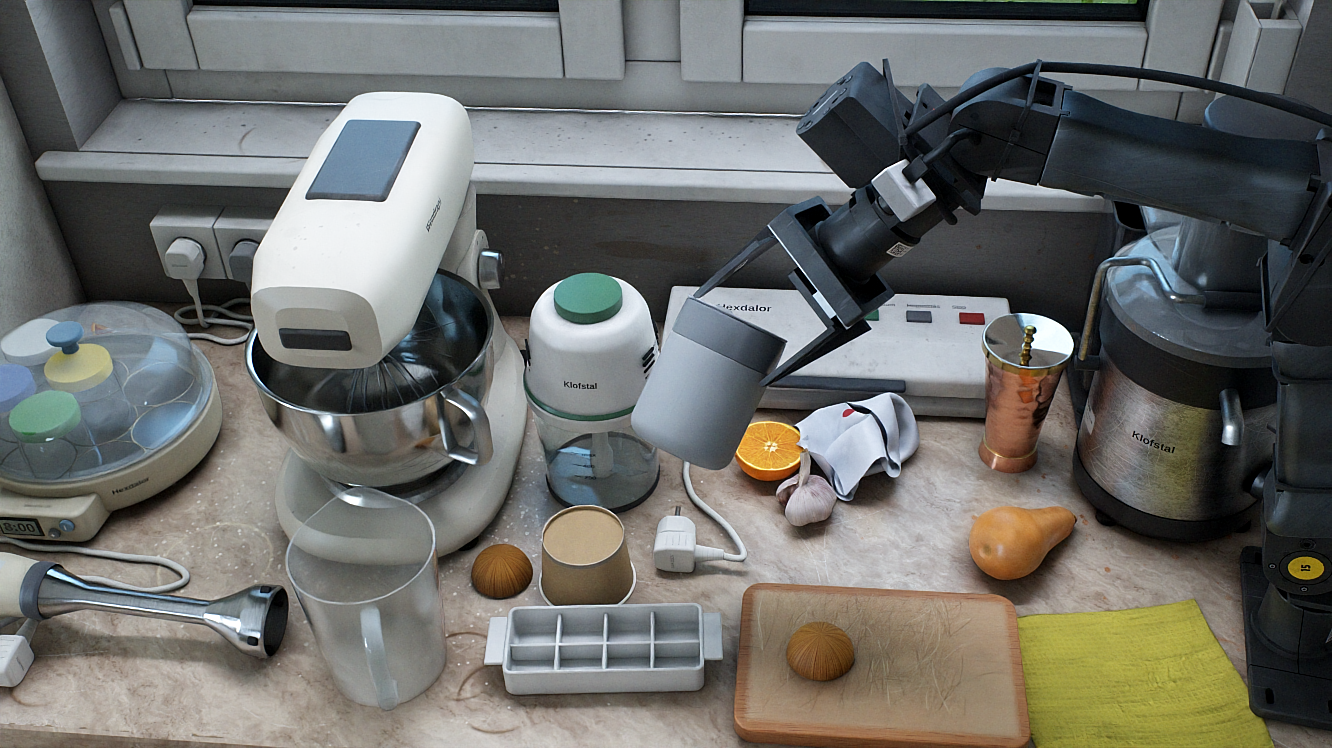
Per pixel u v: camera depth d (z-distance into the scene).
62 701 1.161
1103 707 1.123
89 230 1.552
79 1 1.472
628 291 1.229
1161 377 1.146
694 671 1.130
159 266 1.576
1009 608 1.183
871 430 1.299
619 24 1.425
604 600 1.211
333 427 1.163
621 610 1.186
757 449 1.331
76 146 1.479
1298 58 1.274
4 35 1.399
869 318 1.422
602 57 1.450
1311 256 0.901
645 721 1.128
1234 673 1.146
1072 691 1.136
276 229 1.125
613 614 1.189
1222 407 1.121
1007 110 0.918
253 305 1.087
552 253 1.507
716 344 1.046
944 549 1.266
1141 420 1.191
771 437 1.344
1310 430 1.002
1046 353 1.259
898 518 1.298
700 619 1.169
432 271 1.190
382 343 1.102
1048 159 0.922
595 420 1.219
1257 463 1.202
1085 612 1.201
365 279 1.079
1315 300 0.916
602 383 1.202
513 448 1.341
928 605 1.189
